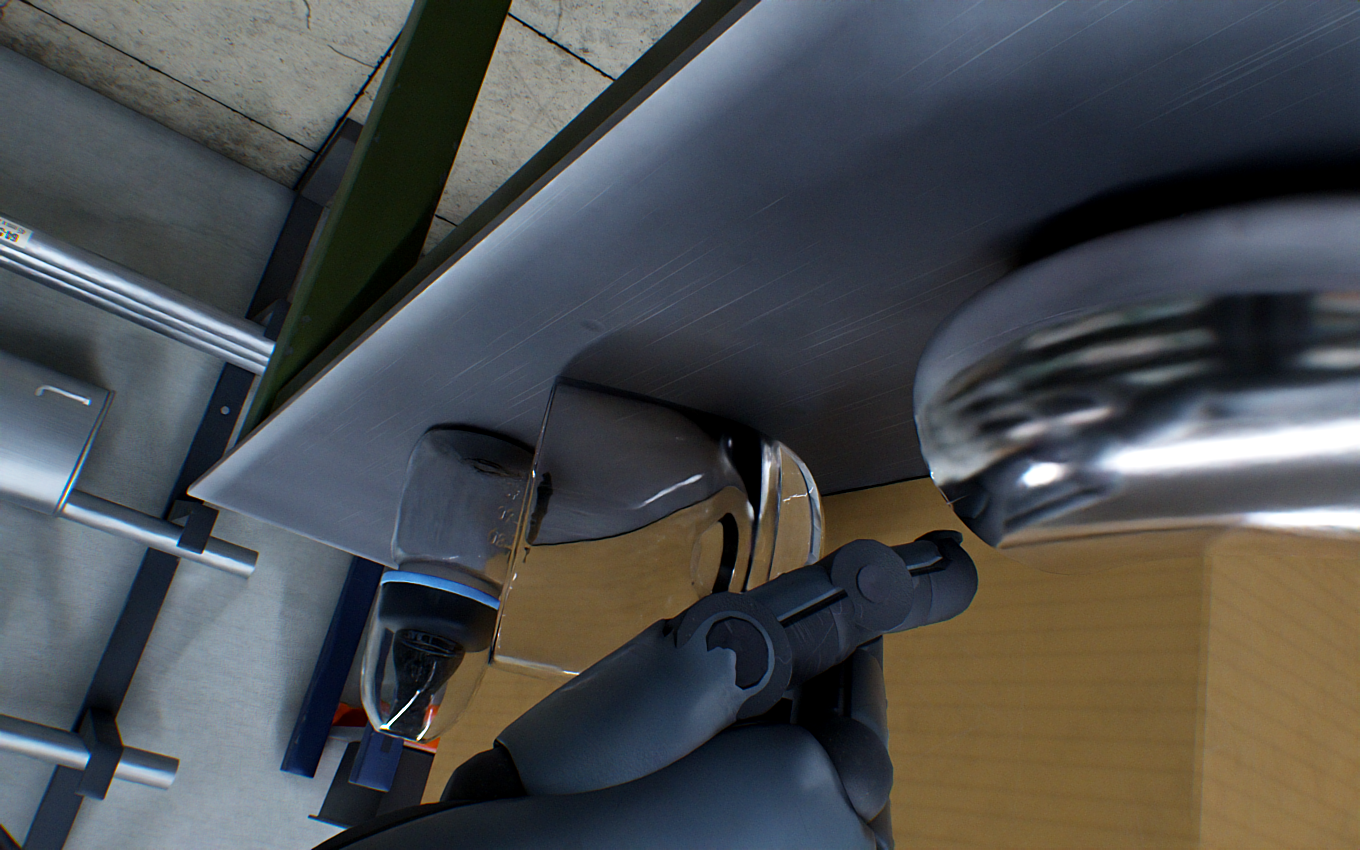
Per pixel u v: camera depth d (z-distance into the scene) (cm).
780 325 29.0
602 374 34.4
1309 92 18.0
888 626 21.2
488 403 38.9
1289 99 18.2
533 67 163.9
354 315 61.2
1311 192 18.5
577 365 34.2
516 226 27.5
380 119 64.5
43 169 189.7
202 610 189.3
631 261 27.8
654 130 22.8
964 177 21.9
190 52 179.9
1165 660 26.8
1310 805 27.8
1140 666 27.2
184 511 166.7
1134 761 26.4
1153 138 19.7
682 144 23.0
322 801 193.5
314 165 202.3
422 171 65.2
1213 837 25.0
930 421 22.2
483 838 16.1
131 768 168.6
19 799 169.9
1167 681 26.5
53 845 165.2
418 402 40.4
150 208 198.0
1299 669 28.7
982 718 30.3
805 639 20.4
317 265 61.2
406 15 159.8
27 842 163.6
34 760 171.9
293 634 196.5
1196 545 19.5
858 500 37.9
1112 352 18.6
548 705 18.5
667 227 26.0
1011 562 31.7
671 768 17.7
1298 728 28.1
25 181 187.8
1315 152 19.2
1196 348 17.7
